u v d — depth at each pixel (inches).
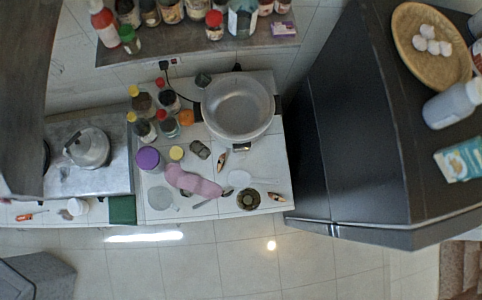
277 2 30.45
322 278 77.99
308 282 77.67
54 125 53.13
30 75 18.69
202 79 49.29
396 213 23.65
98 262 75.99
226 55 46.04
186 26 31.57
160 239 78.33
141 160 43.07
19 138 17.16
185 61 46.15
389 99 23.39
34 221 52.89
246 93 48.51
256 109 48.40
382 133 25.25
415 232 21.36
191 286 76.25
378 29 24.70
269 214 80.90
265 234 79.84
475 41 25.50
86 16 29.79
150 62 42.57
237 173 48.78
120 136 53.32
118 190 51.49
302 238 79.99
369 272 78.62
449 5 31.81
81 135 46.24
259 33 31.73
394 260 79.46
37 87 19.88
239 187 48.57
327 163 41.31
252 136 42.69
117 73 45.96
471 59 24.39
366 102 27.62
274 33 30.94
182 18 31.04
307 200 53.68
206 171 48.82
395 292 77.49
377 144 26.44
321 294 77.07
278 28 31.09
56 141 52.55
